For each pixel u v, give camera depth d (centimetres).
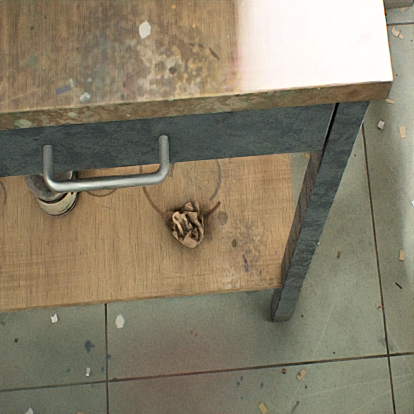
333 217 158.2
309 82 70.8
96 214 134.8
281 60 71.3
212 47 71.6
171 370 149.6
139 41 71.7
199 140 80.2
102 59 71.1
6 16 72.2
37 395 148.2
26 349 150.5
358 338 151.8
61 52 71.3
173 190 136.1
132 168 137.1
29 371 149.4
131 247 133.4
